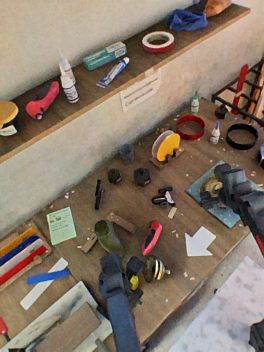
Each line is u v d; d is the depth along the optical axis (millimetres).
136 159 1267
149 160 1246
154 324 851
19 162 934
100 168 1280
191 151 1263
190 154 1253
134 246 1011
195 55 1245
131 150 1236
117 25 866
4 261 994
